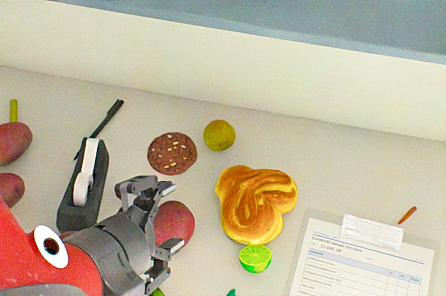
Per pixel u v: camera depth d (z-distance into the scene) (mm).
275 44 1373
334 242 1373
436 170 1459
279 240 1377
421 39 1042
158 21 1384
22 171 1445
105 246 876
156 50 1447
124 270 882
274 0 1076
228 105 1532
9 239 781
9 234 784
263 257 1321
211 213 1404
